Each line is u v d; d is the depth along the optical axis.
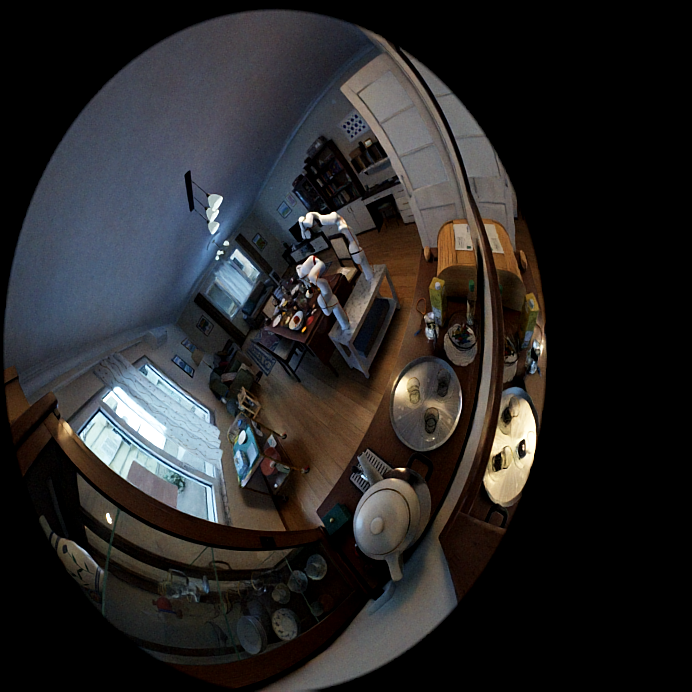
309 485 1.527
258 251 6.178
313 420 1.994
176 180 1.018
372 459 0.540
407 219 1.854
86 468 0.121
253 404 3.021
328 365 1.914
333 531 0.438
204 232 2.907
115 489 0.162
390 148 0.665
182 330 5.429
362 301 1.445
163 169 0.749
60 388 0.364
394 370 0.658
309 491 1.482
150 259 1.533
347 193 2.795
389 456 0.496
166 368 2.399
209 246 3.978
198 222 2.283
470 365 0.307
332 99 1.100
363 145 1.559
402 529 0.110
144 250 1.285
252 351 5.146
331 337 1.628
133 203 0.698
